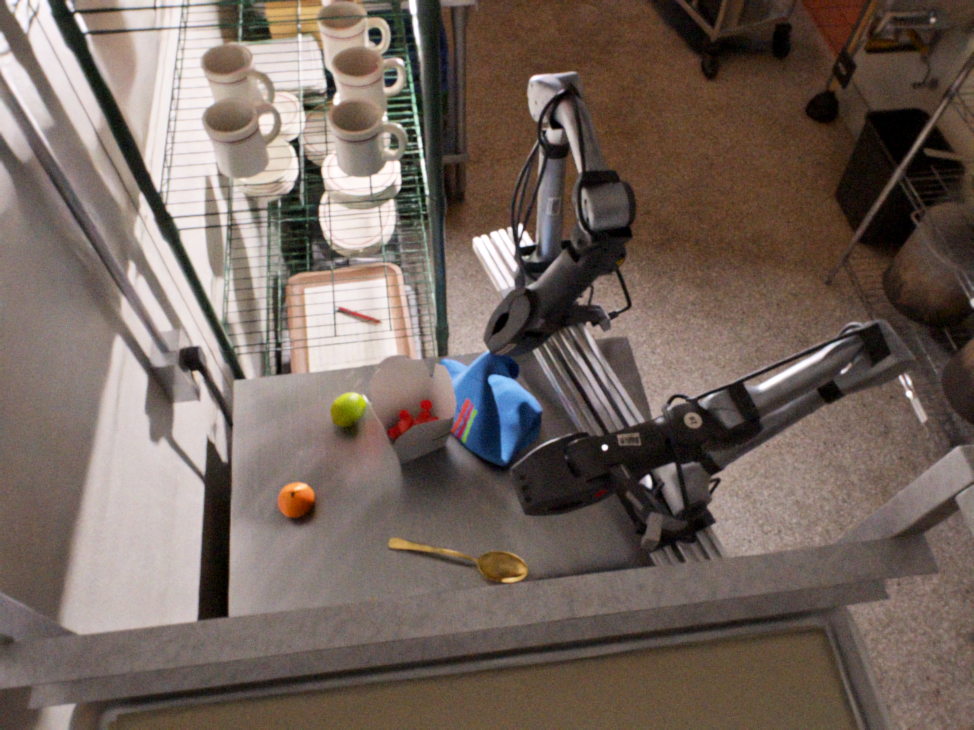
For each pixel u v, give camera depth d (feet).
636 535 4.225
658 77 11.310
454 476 4.377
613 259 3.547
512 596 1.724
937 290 7.846
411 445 4.103
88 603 2.773
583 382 4.631
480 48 11.531
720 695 2.055
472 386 4.265
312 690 2.054
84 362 2.970
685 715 2.025
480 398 4.248
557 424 4.583
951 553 7.487
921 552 1.813
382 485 4.331
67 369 2.816
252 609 3.936
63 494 2.677
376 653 1.884
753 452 8.011
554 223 4.270
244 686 2.040
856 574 1.779
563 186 4.121
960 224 7.832
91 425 2.970
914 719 6.655
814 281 9.298
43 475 2.550
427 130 3.511
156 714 1.980
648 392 8.362
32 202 2.682
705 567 1.776
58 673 1.602
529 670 2.073
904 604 7.199
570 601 1.722
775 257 9.484
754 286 9.221
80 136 3.167
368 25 4.224
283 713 1.993
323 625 1.675
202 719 1.978
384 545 4.144
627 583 1.749
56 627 1.807
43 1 2.945
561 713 2.017
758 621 2.186
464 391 4.308
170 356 3.721
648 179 10.144
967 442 8.166
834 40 11.970
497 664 2.107
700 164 10.336
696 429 3.241
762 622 2.187
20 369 2.476
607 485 3.148
